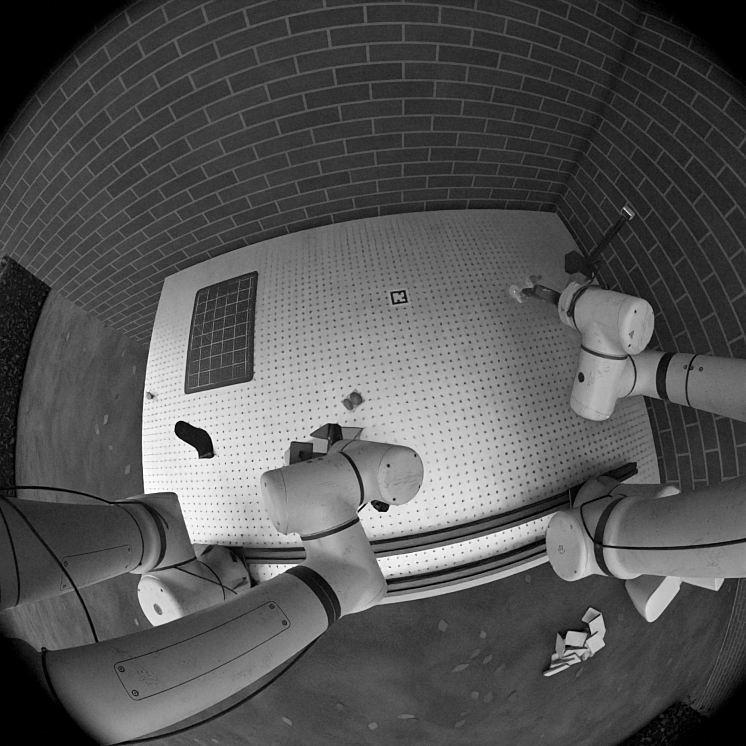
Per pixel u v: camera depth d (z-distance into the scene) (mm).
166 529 394
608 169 633
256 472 718
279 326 849
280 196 852
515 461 714
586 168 739
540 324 835
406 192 957
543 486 695
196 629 144
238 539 659
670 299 582
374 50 387
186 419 765
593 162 686
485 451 726
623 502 338
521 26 267
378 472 397
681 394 307
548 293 524
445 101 574
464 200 1025
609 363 391
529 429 739
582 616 1122
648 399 761
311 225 1037
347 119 611
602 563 312
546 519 661
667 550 193
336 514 358
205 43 217
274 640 182
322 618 242
